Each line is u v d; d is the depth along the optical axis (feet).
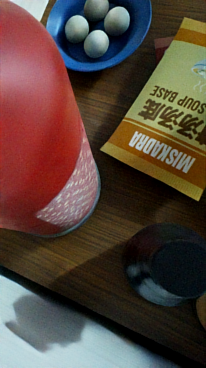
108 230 1.261
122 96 1.290
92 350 0.963
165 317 1.169
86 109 1.333
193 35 1.131
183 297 0.582
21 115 0.461
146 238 0.750
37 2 2.543
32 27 0.491
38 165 0.514
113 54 1.291
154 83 1.160
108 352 1.004
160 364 1.104
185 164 1.097
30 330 0.915
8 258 1.385
